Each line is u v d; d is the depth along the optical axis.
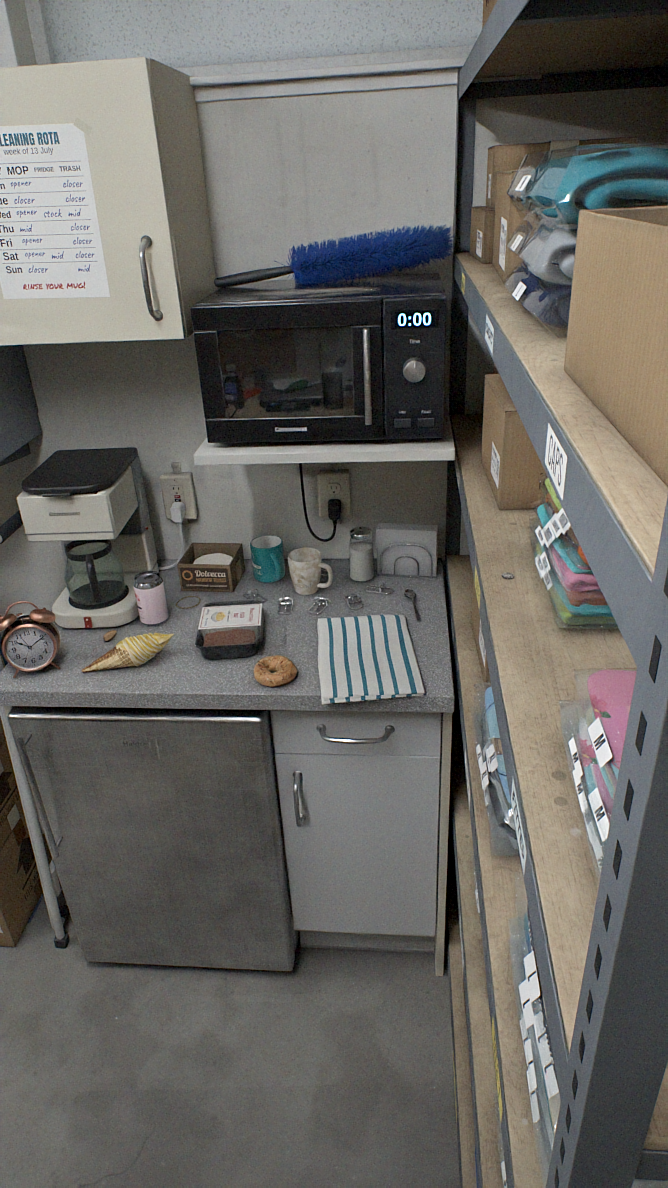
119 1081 1.725
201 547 1.942
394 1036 1.783
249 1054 1.764
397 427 1.424
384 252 1.513
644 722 0.314
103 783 1.634
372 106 1.501
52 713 1.564
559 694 0.814
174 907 1.813
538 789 0.692
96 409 1.855
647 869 0.331
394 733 1.547
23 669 1.556
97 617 1.708
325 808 1.666
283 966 1.885
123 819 1.683
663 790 0.309
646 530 0.353
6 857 1.996
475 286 1.136
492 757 1.132
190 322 1.483
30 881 2.123
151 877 1.768
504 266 1.102
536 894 0.595
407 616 1.710
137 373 1.803
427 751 1.562
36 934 2.079
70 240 1.378
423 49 1.520
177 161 1.401
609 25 0.972
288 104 1.512
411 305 1.320
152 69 1.263
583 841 0.636
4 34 1.489
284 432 1.452
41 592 2.130
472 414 1.765
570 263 0.724
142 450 1.896
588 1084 0.414
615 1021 0.385
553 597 0.971
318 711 1.537
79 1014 1.870
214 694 1.490
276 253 1.647
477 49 1.073
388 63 1.440
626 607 0.349
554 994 0.522
